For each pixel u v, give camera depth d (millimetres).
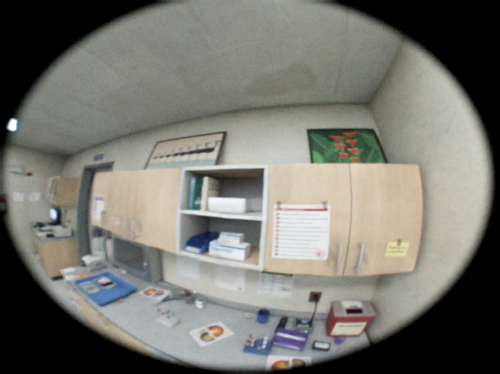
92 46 344
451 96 226
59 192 1524
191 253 694
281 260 556
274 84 804
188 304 815
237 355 363
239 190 991
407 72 376
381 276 614
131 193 878
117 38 351
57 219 1878
